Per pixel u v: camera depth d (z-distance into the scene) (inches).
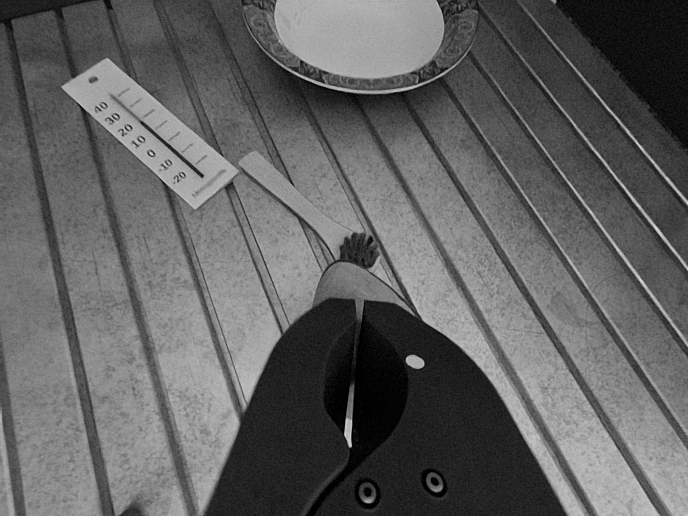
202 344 9.80
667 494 9.28
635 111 13.81
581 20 15.06
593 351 10.45
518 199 12.53
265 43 10.65
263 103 12.77
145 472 8.69
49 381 9.24
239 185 11.57
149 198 11.20
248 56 13.48
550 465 9.33
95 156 11.82
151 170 11.55
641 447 9.63
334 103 12.98
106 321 9.84
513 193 12.15
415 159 12.37
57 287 10.15
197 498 8.58
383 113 12.97
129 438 8.91
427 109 13.17
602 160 12.92
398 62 13.48
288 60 10.51
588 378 10.17
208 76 13.03
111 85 12.41
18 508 8.42
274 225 11.16
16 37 13.07
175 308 10.09
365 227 11.86
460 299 10.73
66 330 9.78
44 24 13.37
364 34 13.87
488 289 10.90
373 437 4.30
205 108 12.53
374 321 4.17
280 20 12.39
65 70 12.70
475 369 3.17
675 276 11.47
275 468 2.06
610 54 14.52
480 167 12.43
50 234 10.83
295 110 12.76
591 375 10.21
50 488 8.45
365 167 12.12
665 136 13.47
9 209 10.78
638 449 9.61
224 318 10.08
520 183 12.31
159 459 8.80
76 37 13.25
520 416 9.70
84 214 10.88
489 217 11.77
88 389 9.28
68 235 10.62
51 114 12.03
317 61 13.23
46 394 9.13
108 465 8.69
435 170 12.27
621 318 10.86
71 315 10.28
